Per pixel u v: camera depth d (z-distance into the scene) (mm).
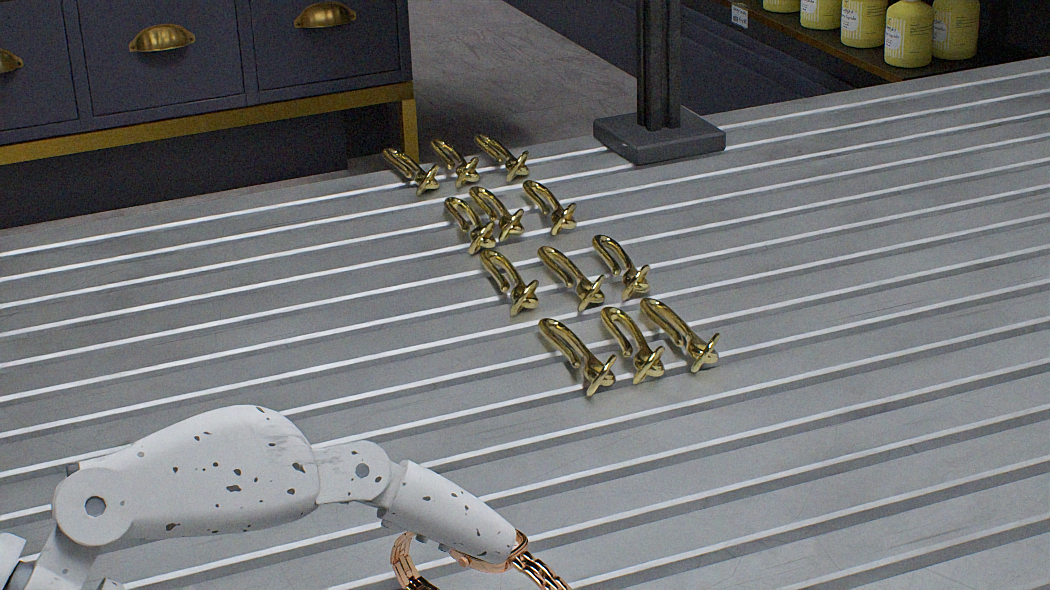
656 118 1001
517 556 555
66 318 822
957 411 705
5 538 319
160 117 3049
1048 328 785
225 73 3069
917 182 946
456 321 802
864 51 2569
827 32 2671
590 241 886
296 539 634
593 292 794
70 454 699
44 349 791
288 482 331
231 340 793
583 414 714
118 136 3030
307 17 3076
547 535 631
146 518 323
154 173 3198
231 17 3036
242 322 817
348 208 942
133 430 716
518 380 745
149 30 2984
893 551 612
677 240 883
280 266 871
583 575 605
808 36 2651
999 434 686
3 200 3105
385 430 709
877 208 913
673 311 792
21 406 740
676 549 618
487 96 3745
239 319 816
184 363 775
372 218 927
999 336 775
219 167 3244
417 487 341
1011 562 602
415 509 341
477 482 666
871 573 606
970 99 1075
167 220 935
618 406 719
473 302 823
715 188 949
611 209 926
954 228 884
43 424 724
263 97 3111
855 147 1004
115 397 744
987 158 977
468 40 4159
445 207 918
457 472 674
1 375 768
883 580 595
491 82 3838
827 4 2662
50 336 804
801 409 711
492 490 661
